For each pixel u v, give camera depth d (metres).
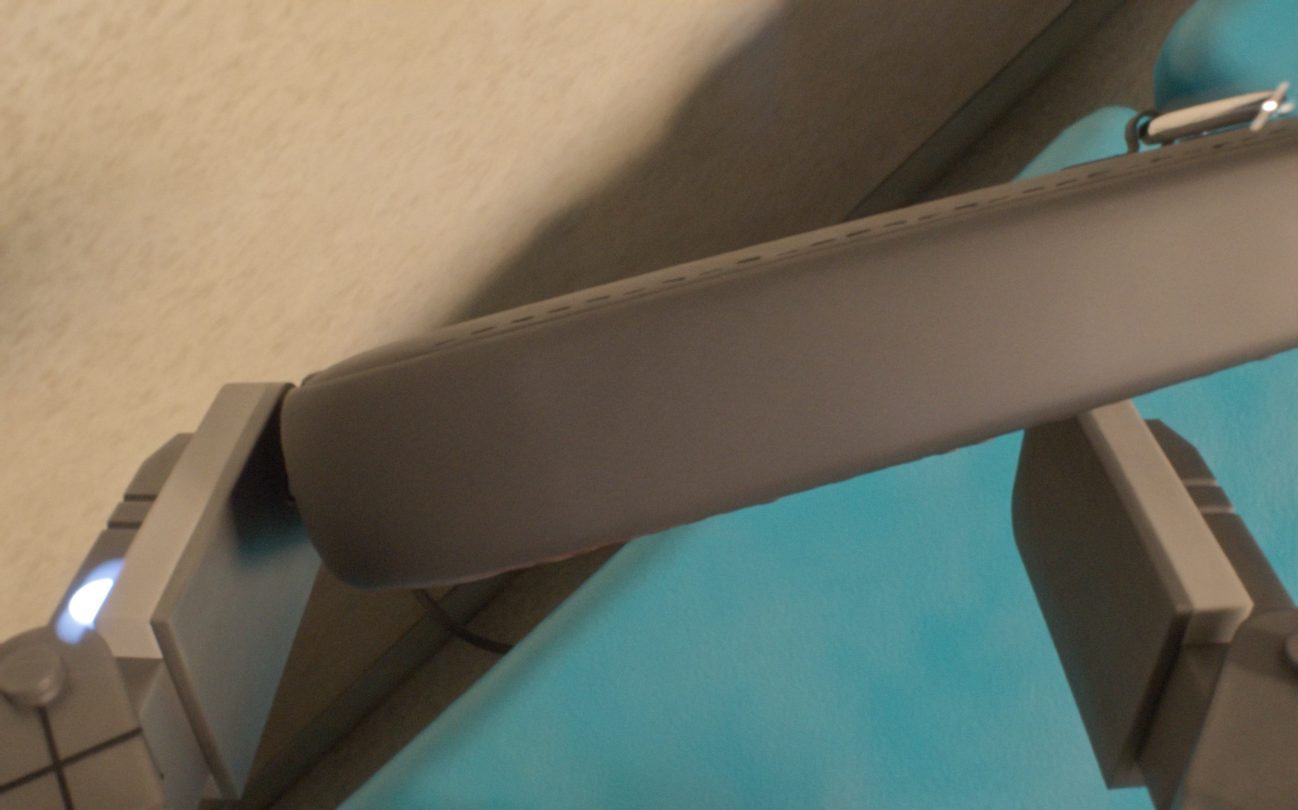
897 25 0.631
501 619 0.959
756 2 0.505
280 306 0.433
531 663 0.347
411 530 0.081
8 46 0.259
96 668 0.074
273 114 0.349
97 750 0.067
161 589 0.082
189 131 0.328
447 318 0.537
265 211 0.384
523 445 0.079
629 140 0.526
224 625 0.090
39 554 0.438
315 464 0.084
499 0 0.384
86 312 0.355
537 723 0.340
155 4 0.283
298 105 0.355
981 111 0.856
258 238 0.392
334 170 0.393
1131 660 0.086
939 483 0.321
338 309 0.464
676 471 0.080
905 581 0.319
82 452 0.409
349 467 0.082
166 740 0.081
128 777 0.066
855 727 0.315
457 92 0.408
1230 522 0.092
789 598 0.327
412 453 0.080
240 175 0.360
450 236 0.482
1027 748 0.302
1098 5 0.854
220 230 0.374
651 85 0.500
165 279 0.372
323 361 0.487
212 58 0.313
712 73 0.529
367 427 0.081
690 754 0.327
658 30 0.468
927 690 0.312
